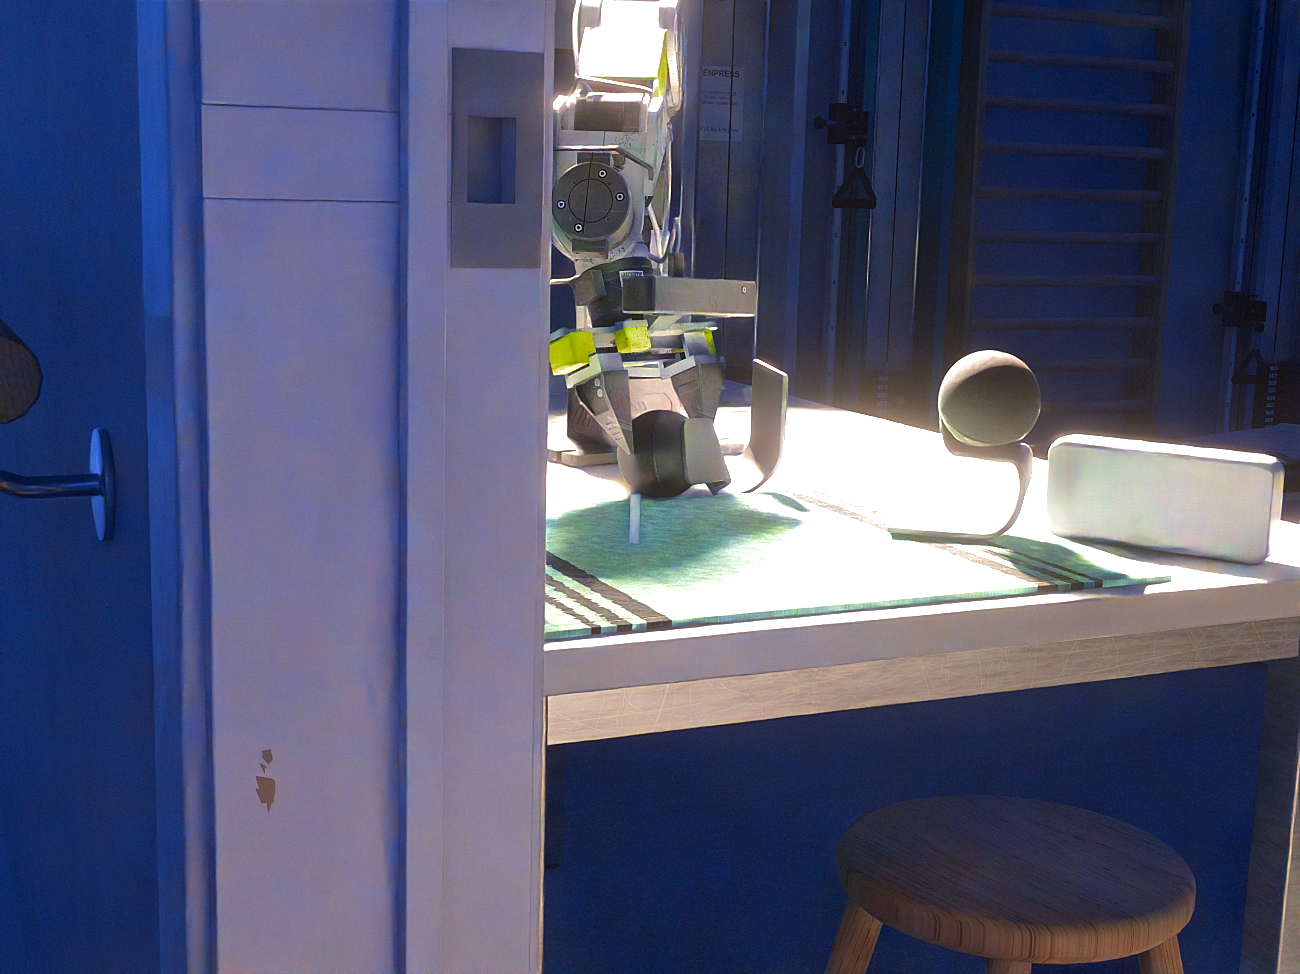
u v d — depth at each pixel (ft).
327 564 2.120
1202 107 19.344
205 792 2.146
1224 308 19.351
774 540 3.697
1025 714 10.891
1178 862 4.693
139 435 2.598
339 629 2.141
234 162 1.989
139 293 2.528
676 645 2.951
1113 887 4.527
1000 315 18.683
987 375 3.645
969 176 17.740
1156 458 3.732
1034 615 3.268
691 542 3.653
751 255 15.986
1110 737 10.482
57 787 4.033
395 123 2.060
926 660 3.383
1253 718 10.945
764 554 3.556
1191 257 19.653
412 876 2.202
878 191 17.528
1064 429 19.319
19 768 5.048
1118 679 11.731
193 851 2.153
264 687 2.114
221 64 1.964
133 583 2.734
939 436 5.406
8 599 5.106
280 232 2.026
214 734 2.099
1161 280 18.969
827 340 17.229
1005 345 18.780
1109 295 19.256
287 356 2.055
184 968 2.194
